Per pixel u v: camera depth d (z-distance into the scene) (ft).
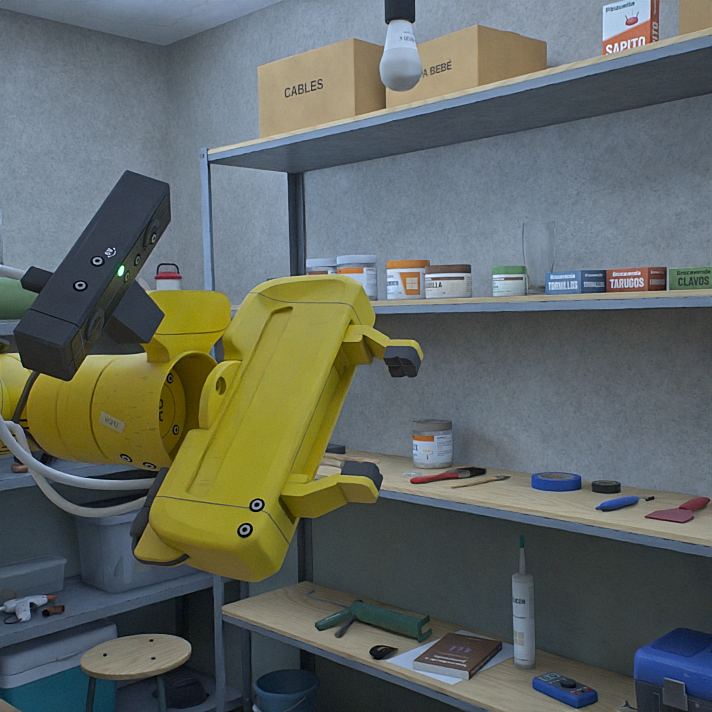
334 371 1.853
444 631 8.267
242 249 10.397
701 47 5.401
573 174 7.368
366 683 9.369
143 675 8.313
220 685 9.074
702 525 5.876
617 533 5.940
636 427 7.107
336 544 9.570
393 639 8.095
